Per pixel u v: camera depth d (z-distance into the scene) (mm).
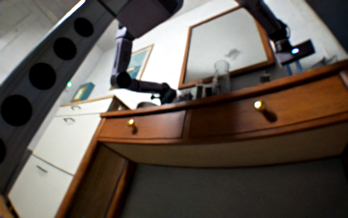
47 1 2344
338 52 562
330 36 636
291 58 490
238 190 517
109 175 853
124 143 665
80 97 1951
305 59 691
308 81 359
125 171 845
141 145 633
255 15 502
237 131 410
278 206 390
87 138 903
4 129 247
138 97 1403
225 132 432
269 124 364
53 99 334
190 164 656
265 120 378
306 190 367
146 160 786
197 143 475
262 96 430
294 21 884
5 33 1785
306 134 318
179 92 1153
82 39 442
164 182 734
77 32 439
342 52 548
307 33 767
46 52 362
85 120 1065
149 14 758
